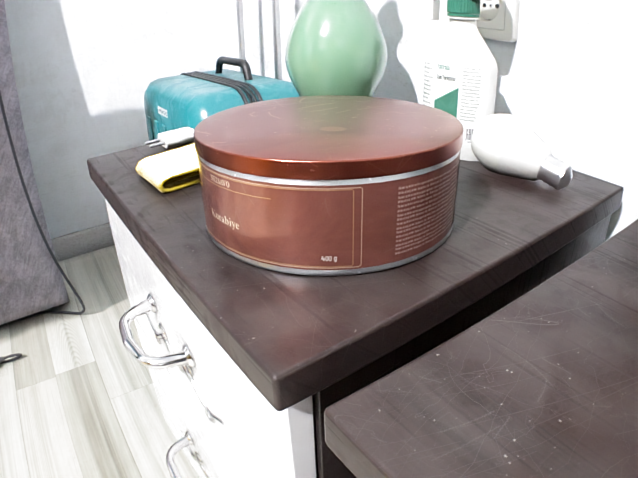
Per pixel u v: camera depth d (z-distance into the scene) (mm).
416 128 315
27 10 1041
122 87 1287
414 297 267
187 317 356
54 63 1143
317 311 257
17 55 1072
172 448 532
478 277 291
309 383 227
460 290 283
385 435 181
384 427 185
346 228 274
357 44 512
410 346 286
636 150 427
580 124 473
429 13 470
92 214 1372
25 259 1018
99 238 1401
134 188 429
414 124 325
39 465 698
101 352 983
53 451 730
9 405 816
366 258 285
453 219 340
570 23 444
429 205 292
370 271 290
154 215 373
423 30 619
